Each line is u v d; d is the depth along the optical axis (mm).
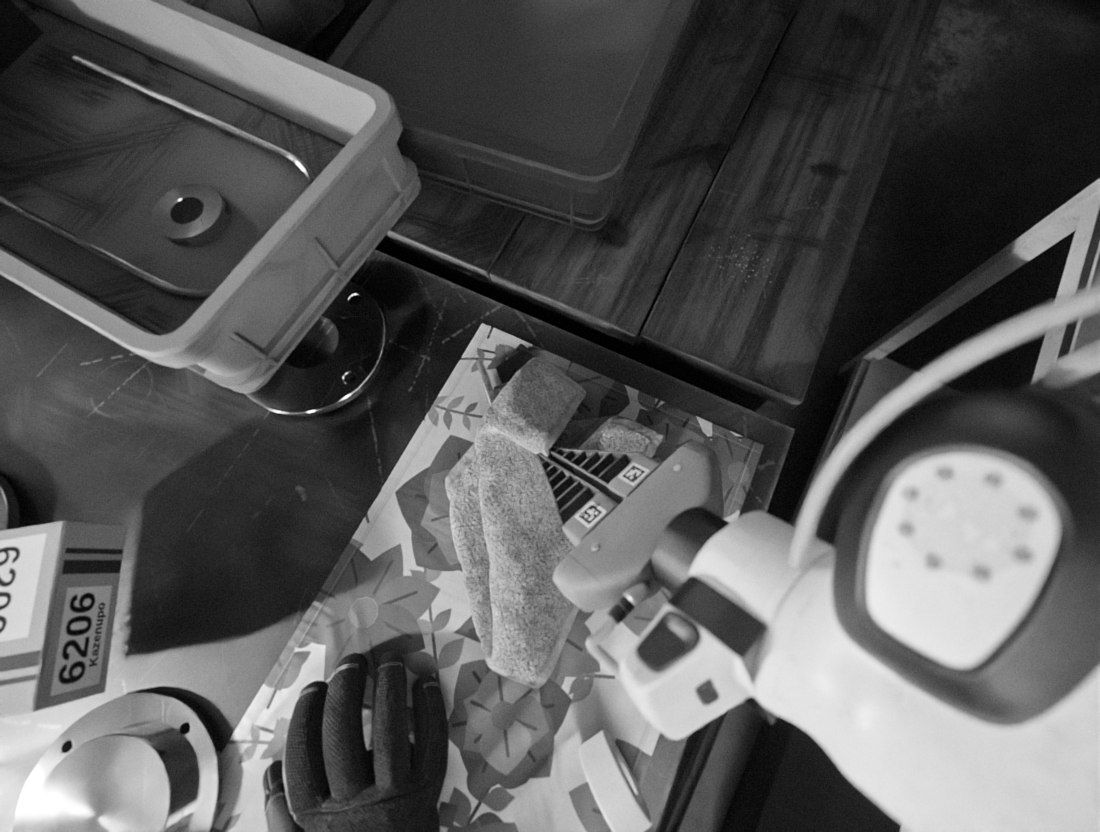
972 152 1419
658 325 541
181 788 391
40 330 537
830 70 668
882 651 174
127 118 502
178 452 493
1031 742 150
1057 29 1587
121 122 500
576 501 368
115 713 413
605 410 507
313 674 428
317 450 494
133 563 458
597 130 504
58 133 495
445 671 429
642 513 320
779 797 707
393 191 450
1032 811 147
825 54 678
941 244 1316
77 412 507
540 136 502
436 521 470
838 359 1205
